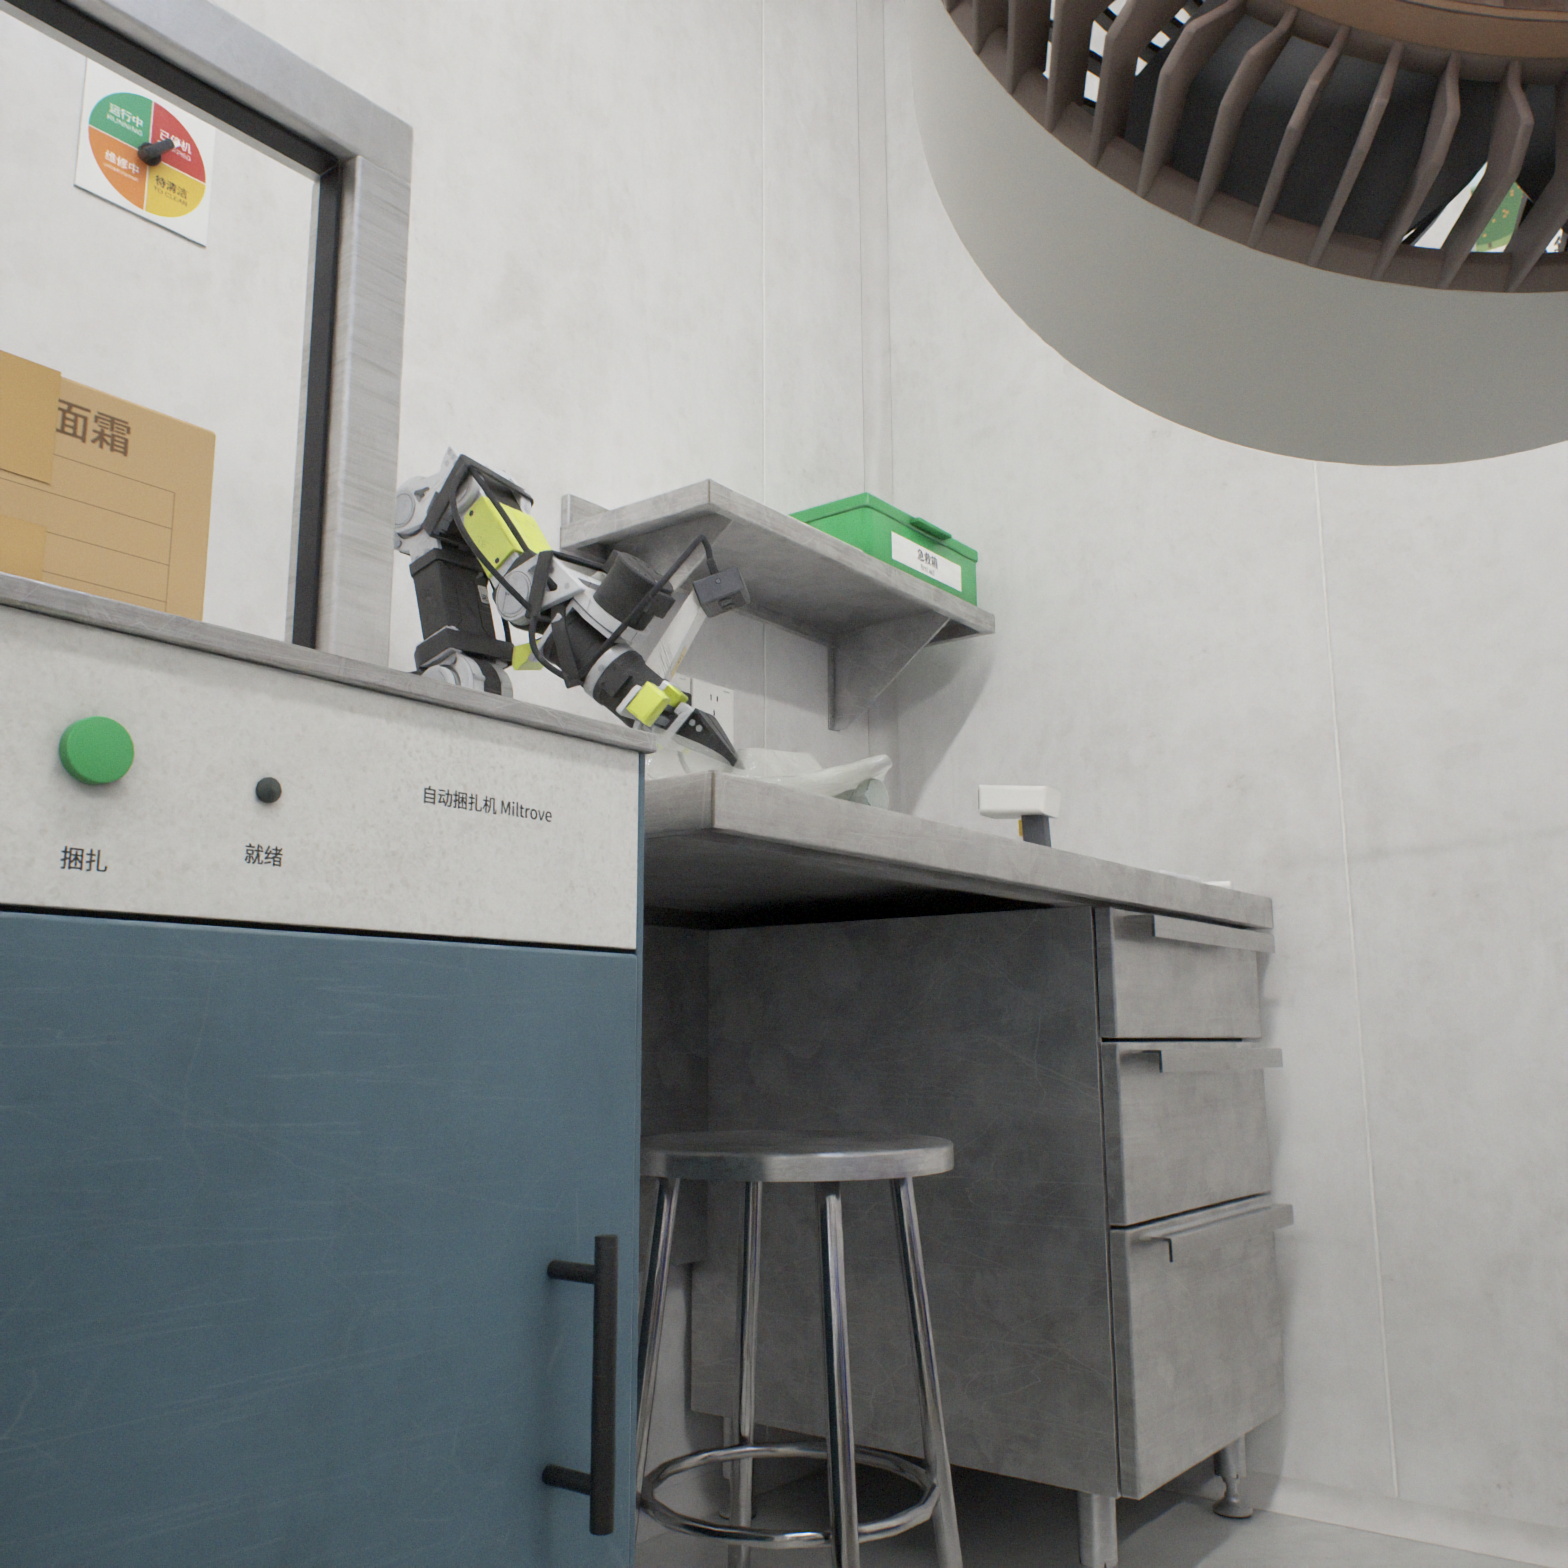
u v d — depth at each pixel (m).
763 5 2.231
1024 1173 1.489
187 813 0.602
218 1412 0.578
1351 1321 1.705
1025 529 2.146
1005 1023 1.528
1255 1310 1.662
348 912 0.660
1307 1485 1.707
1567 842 1.635
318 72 1.016
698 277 2.015
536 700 1.668
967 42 0.309
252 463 1.399
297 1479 0.602
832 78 2.376
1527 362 0.310
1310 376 0.331
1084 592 2.068
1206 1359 1.533
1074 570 2.084
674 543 1.716
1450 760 1.726
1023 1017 1.515
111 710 0.580
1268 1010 1.818
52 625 0.565
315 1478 0.609
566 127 1.828
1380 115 0.247
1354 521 1.839
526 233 1.746
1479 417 0.340
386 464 1.024
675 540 1.716
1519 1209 1.612
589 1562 0.725
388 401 1.032
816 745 2.113
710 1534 1.104
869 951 1.650
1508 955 1.656
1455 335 0.300
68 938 0.552
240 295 1.410
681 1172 1.149
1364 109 0.318
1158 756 1.961
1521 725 1.682
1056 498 2.120
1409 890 1.733
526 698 1.656
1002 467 2.187
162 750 0.596
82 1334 0.539
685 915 1.814
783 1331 1.648
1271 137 0.330
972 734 2.152
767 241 2.165
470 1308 0.684
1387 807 1.763
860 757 2.204
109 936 0.565
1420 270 0.282
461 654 1.325
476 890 0.722
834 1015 1.667
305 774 0.650
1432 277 0.282
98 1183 0.550
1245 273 0.300
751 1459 1.343
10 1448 0.514
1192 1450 1.477
